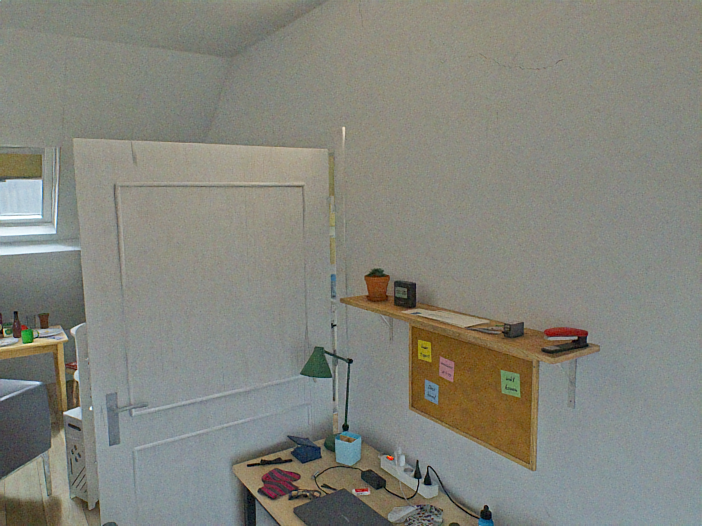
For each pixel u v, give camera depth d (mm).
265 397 2407
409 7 1989
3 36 2791
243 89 3303
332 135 2475
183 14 2592
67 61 3035
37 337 4161
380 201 2230
